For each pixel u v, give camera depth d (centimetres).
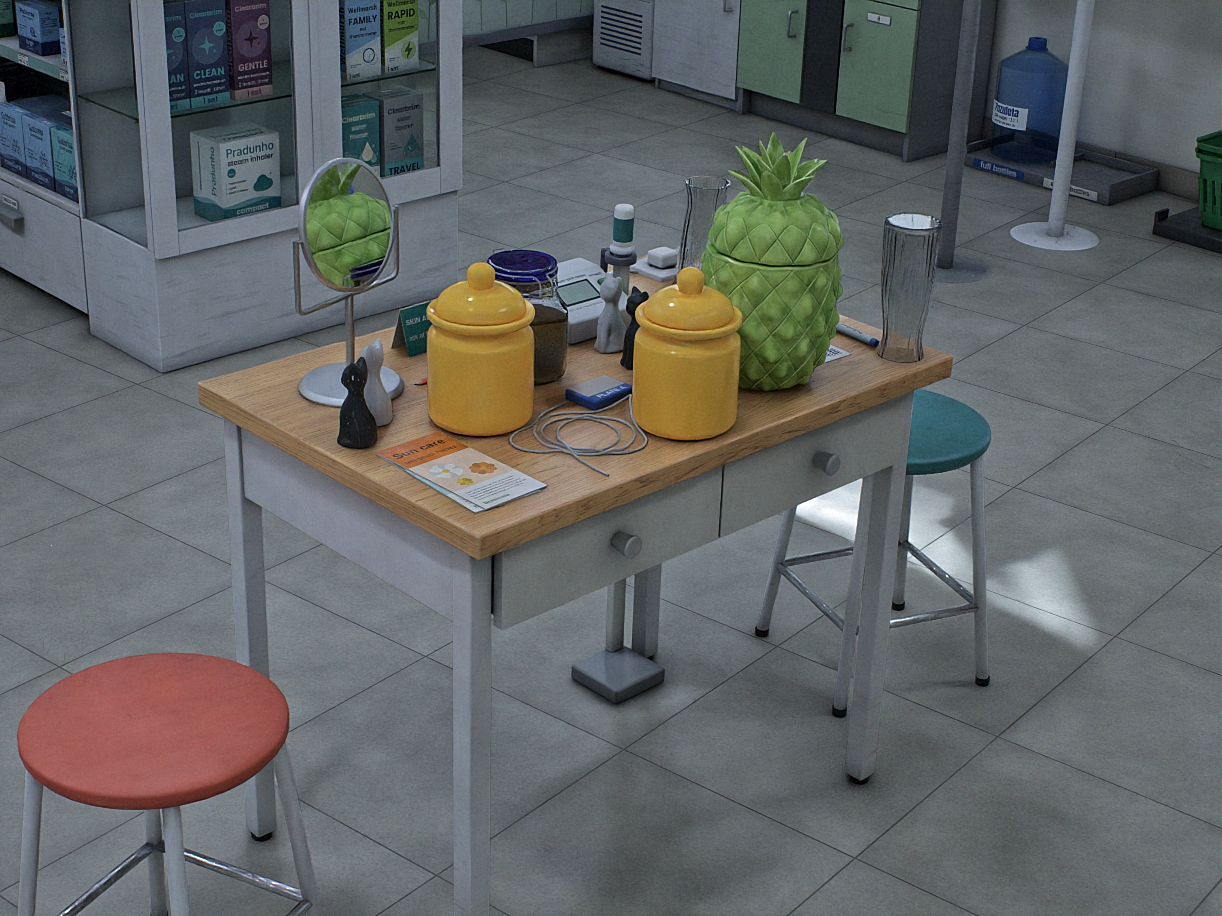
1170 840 306.1
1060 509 411.9
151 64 431.5
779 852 300.0
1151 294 535.3
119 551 381.7
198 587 369.6
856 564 327.1
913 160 646.5
